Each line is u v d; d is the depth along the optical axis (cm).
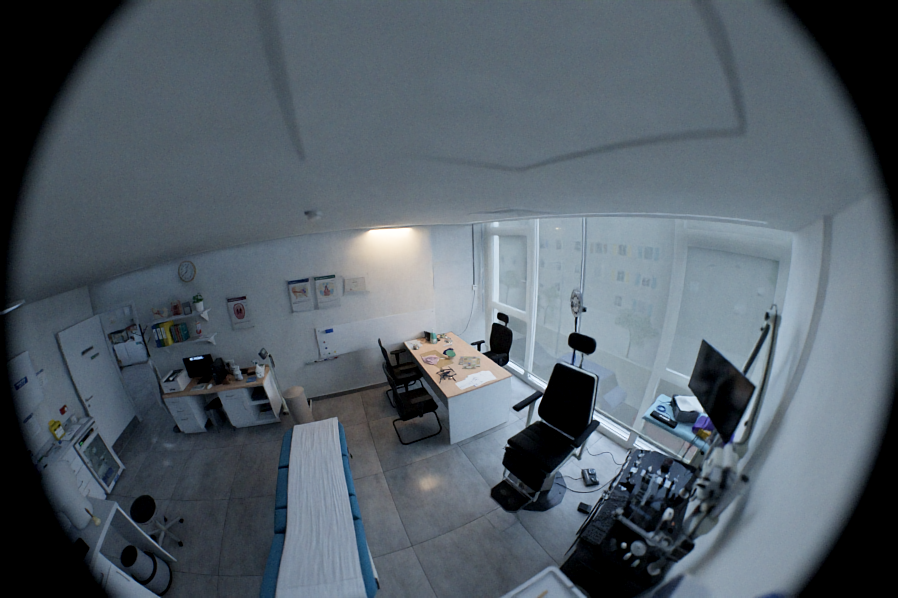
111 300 150.9
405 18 12.1
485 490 205.7
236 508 143.9
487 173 72.4
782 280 80.4
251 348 288.0
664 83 15.8
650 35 9.7
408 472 230.4
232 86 14.0
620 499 107.1
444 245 399.6
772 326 54.3
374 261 347.7
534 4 10.2
